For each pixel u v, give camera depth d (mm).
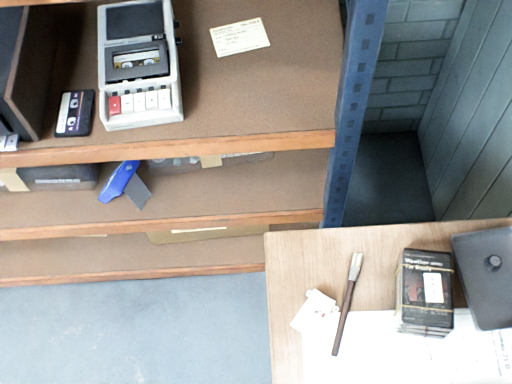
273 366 802
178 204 1345
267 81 1083
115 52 1055
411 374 786
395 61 1628
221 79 1091
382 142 1939
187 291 1737
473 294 832
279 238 888
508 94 1216
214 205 1339
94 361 1656
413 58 1621
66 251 1665
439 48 1584
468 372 784
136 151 1044
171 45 1063
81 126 1046
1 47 973
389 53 1594
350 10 792
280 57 1108
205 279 1751
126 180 1244
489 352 794
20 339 1696
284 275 860
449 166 1631
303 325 824
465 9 1434
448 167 1641
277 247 881
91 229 1339
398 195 1846
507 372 781
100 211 1347
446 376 783
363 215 1821
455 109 1553
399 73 1672
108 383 1625
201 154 1063
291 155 1390
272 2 1174
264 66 1100
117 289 1751
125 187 1270
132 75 1026
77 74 1115
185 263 1629
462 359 792
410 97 1781
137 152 1047
